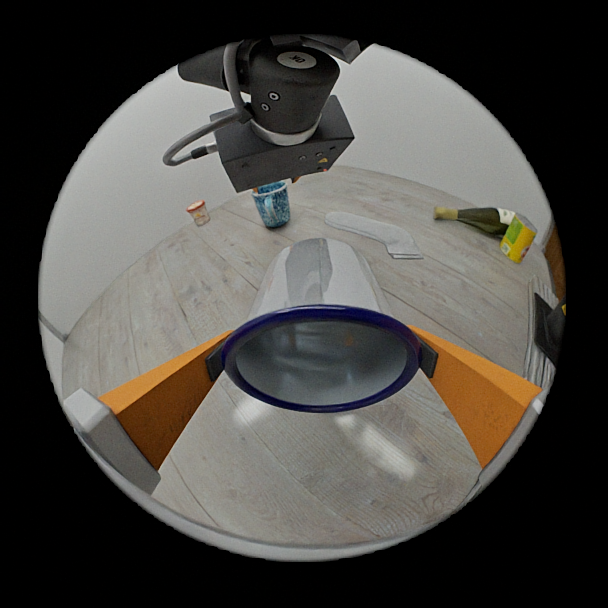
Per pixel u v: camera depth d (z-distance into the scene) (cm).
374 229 38.0
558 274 43.9
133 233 45.3
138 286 40.5
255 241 42.1
